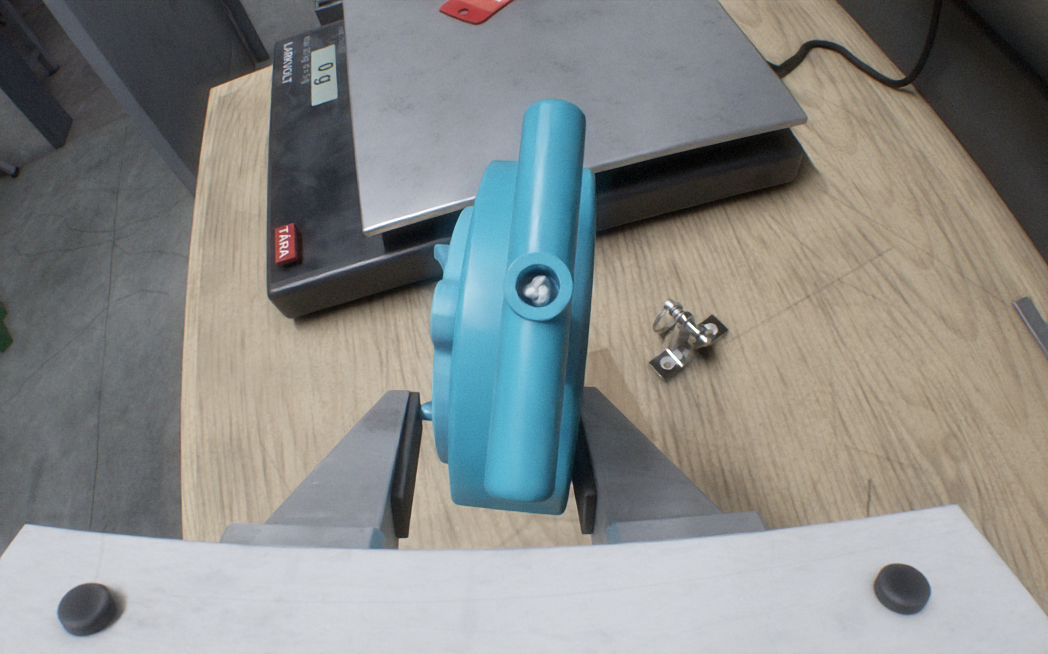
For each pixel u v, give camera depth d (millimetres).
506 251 94
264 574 58
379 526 86
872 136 468
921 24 448
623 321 416
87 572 55
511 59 449
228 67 1816
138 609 52
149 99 1223
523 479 68
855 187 445
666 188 415
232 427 416
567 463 94
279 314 457
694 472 362
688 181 415
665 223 450
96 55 1037
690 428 375
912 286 399
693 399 384
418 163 408
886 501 334
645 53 435
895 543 61
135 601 52
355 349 433
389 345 431
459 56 459
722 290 418
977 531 61
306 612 54
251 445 407
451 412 93
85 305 1692
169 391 1498
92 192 1952
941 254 407
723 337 401
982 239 408
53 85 2427
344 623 53
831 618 53
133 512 1345
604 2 473
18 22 2197
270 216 446
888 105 483
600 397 122
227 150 560
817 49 526
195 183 1408
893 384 368
